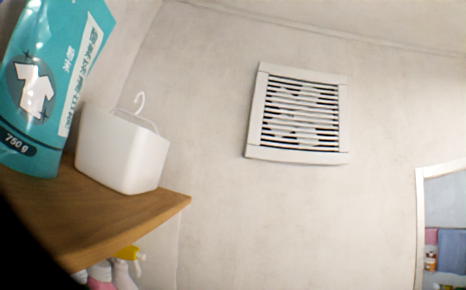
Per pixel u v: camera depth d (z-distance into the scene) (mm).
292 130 490
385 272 271
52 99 102
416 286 223
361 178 465
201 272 205
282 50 663
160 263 172
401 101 652
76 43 154
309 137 489
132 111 409
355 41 763
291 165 455
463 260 604
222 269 228
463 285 431
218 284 193
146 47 528
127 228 82
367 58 730
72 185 93
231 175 400
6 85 58
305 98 555
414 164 514
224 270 227
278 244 309
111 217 85
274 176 426
